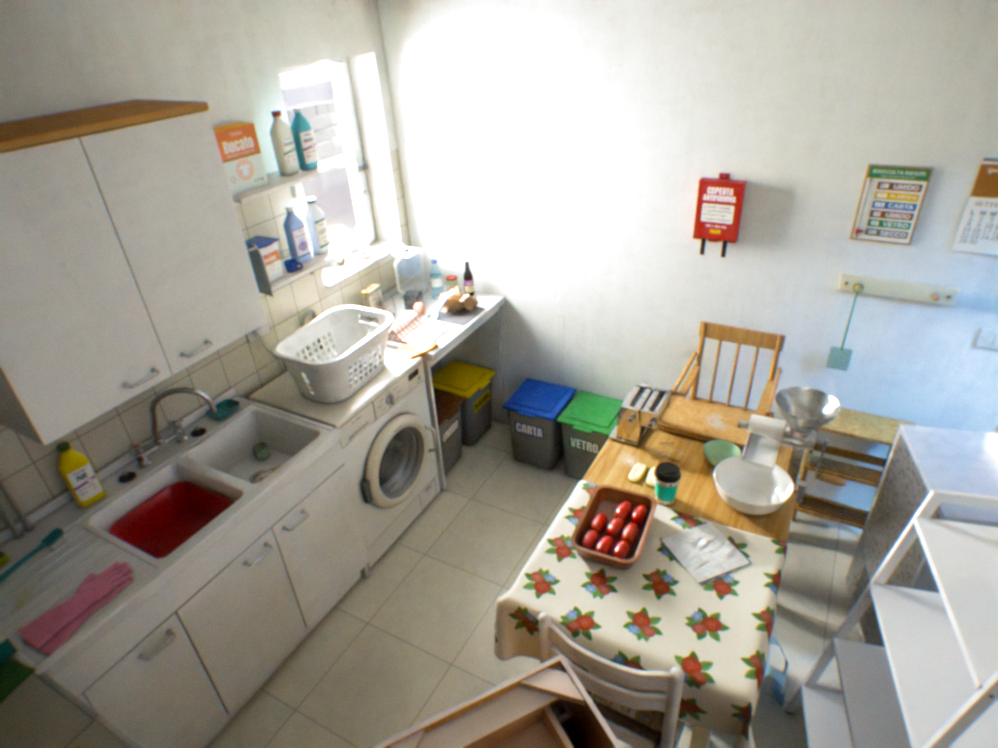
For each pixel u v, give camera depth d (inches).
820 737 79.66
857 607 75.71
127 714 74.15
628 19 96.62
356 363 112.46
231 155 89.65
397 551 119.32
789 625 101.46
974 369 97.43
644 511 81.34
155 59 82.63
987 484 78.90
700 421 98.78
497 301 132.24
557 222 119.68
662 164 104.92
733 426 97.25
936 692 61.69
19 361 64.00
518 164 117.63
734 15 89.79
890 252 95.07
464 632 103.49
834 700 83.59
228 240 82.53
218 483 87.61
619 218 113.27
